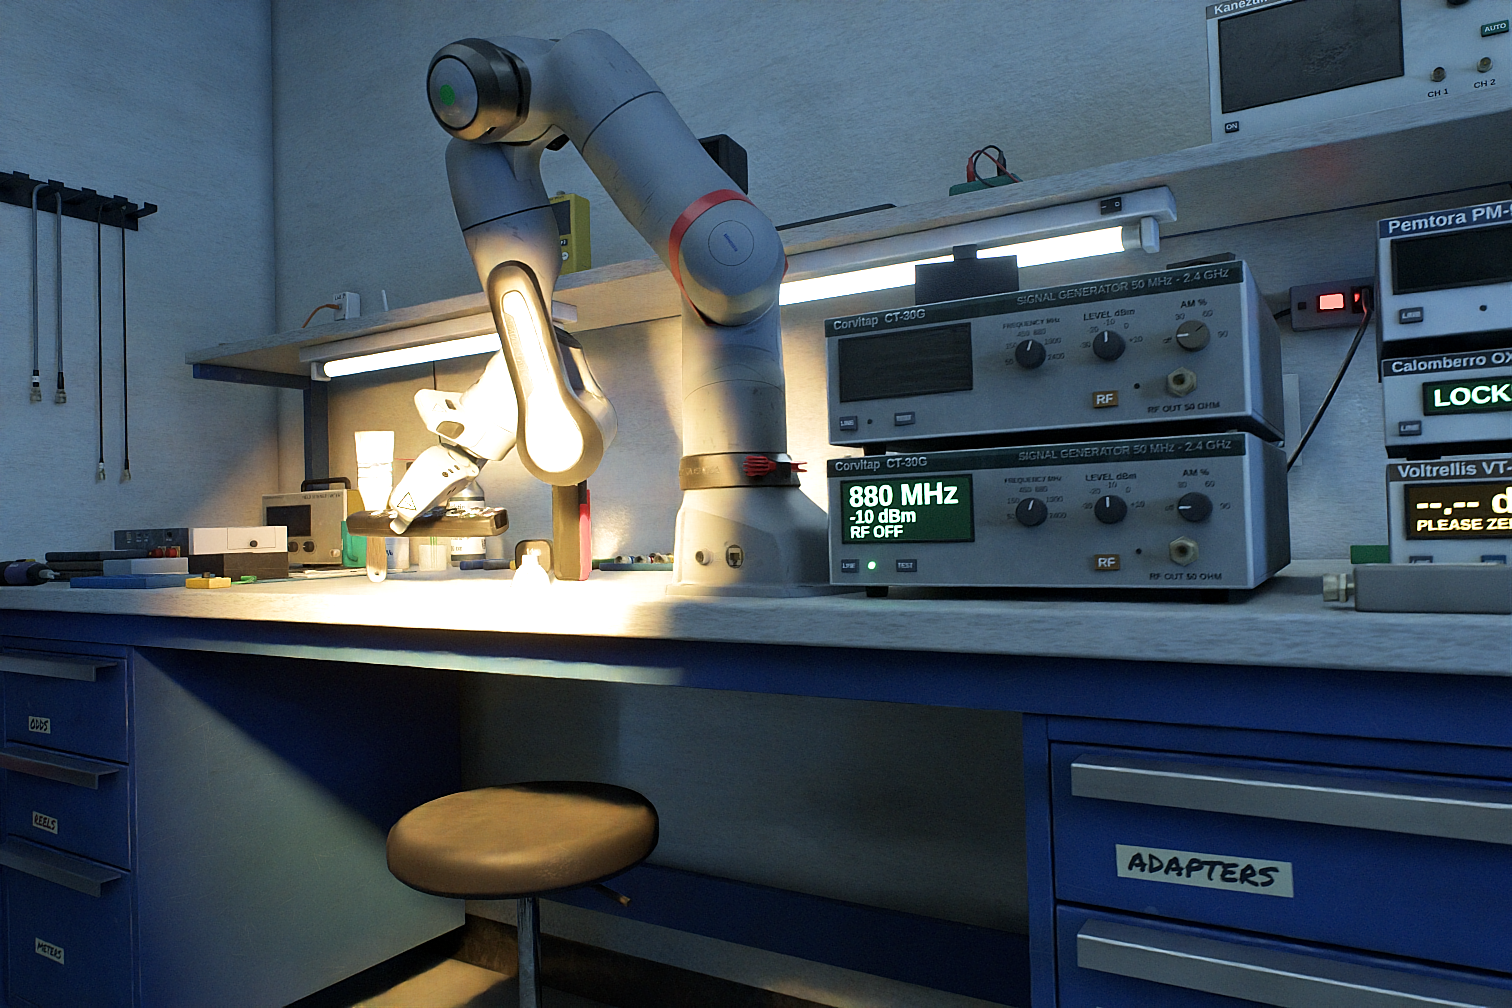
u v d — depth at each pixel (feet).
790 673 2.983
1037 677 2.599
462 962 7.027
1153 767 2.409
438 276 7.221
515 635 3.569
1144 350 2.518
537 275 3.805
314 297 7.971
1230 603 2.467
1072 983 2.581
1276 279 4.414
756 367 3.435
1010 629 2.504
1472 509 2.302
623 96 3.390
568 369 4.064
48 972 5.439
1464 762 2.149
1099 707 2.517
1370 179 3.746
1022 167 5.007
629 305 5.549
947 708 5.202
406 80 7.412
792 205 5.695
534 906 4.126
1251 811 2.265
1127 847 2.507
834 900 5.353
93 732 5.185
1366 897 2.242
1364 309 3.811
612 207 6.381
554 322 5.424
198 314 7.701
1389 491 2.391
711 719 5.970
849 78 5.511
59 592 5.044
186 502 7.571
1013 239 4.087
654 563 5.066
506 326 3.773
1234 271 2.413
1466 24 3.291
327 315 7.884
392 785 6.250
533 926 4.119
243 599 4.210
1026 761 2.646
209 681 5.302
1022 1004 4.780
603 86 3.389
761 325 3.596
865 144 5.459
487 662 3.641
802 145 5.663
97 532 7.034
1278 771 2.336
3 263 6.603
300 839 5.708
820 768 5.588
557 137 3.984
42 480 6.753
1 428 6.560
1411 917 2.197
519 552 4.701
